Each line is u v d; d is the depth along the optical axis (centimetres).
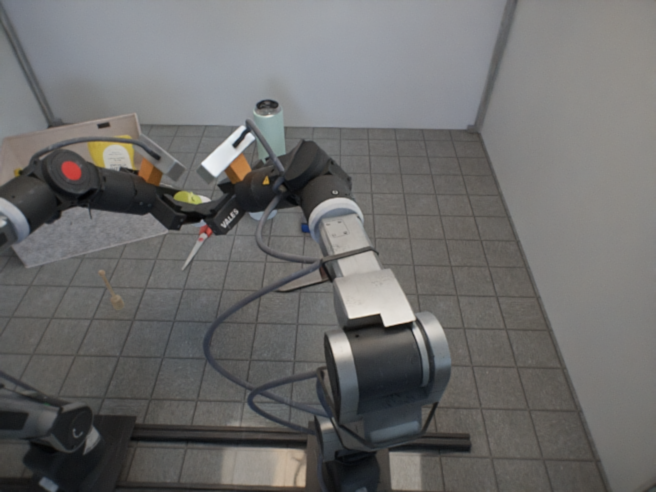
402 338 37.1
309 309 95.3
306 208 50.1
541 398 82.0
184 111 140.2
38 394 65.6
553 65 94.0
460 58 126.2
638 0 67.8
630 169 68.8
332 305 96.0
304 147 54.5
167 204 67.6
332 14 119.0
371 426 39.5
